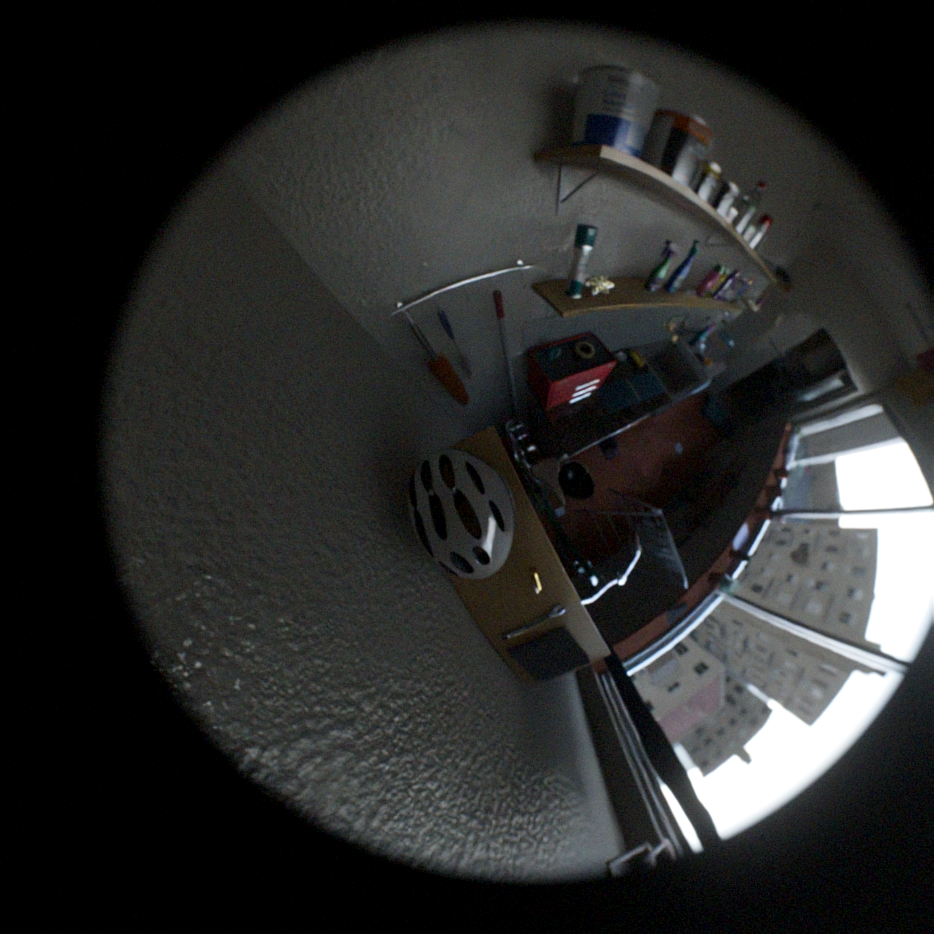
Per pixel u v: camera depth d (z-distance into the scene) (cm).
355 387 25.0
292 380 10.8
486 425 137.0
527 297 48.8
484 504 23.3
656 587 84.2
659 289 48.2
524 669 22.8
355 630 8.0
